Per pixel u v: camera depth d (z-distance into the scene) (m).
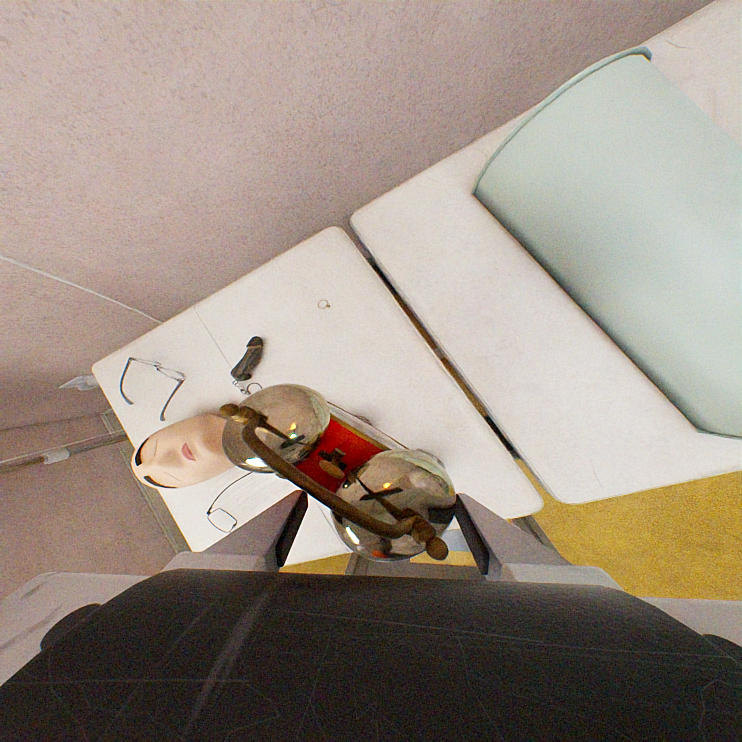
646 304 0.244
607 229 0.239
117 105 0.249
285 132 0.332
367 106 0.340
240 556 0.062
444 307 0.338
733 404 0.235
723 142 0.209
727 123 0.262
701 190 0.208
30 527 0.910
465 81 0.357
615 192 0.227
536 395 0.316
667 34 0.272
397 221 0.348
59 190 0.299
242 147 0.330
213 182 0.360
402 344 0.354
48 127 0.246
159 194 0.348
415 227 0.343
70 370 0.736
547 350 0.311
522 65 0.366
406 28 0.276
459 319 0.334
